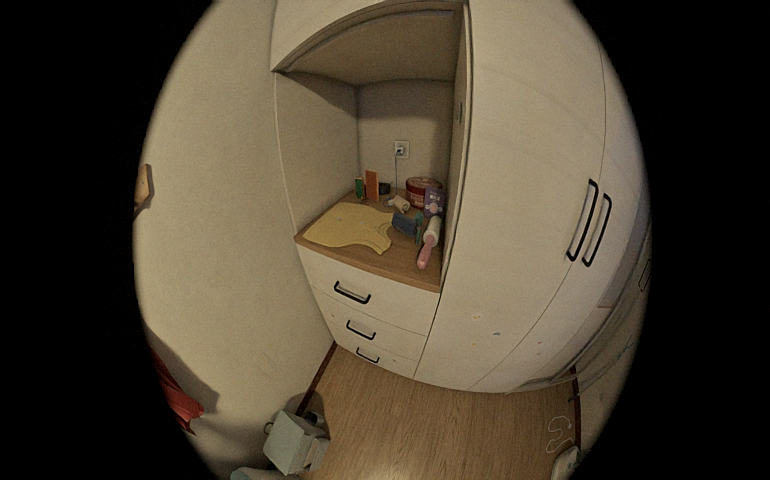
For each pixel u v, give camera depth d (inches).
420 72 20.17
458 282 13.97
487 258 11.76
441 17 5.90
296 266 23.76
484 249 11.54
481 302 13.99
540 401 17.30
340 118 26.22
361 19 6.99
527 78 4.66
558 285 9.25
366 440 20.99
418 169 32.87
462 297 14.60
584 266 6.75
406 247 19.45
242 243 13.11
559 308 9.96
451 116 25.27
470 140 8.62
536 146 6.50
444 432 21.67
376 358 31.40
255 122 11.35
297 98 15.54
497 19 3.33
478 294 13.70
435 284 14.94
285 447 9.62
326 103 21.44
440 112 25.69
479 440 17.61
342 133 28.09
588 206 5.06
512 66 4.83
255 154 12.86
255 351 14.26
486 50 5.13
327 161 25.91
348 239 20.35
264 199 15.85
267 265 17.59
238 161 10.64
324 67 15.20
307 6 5.20
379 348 27.61
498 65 5.31
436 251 18.84
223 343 8.80
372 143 33.66
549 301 10.39
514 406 20.71
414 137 29.97
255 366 13.65
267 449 7.38
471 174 9.57
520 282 11.26
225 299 10.27
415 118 28.01
